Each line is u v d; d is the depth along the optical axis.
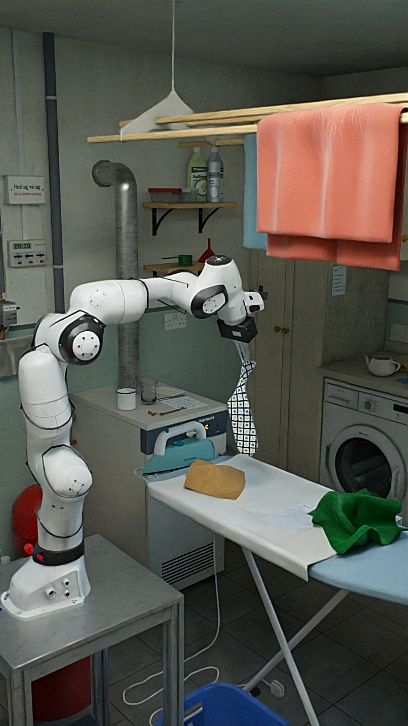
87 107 3.208
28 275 3.170
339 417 3.688
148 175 3.489
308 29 2.865
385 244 1.555
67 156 3.188
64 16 2.682
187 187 3.560
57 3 2.489
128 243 3.218
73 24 2.816
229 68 3.695
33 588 1.763
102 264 3.410
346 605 3.225
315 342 3.759
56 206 3.131
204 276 1.911
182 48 3.289
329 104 1.708
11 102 2.977
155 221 3.562
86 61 3.164
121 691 2.670
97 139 2.227
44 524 1.780
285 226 1.674
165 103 2.212
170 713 1.919
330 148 1.551
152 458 2.436
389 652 2.907
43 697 2.488
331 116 1.539
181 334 3.814
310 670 2.794
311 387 3.838
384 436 3.473
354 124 1.508
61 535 1.780
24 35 2.962
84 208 3.292
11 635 1.688
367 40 3.077
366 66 3.752
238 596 3.285
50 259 3.226
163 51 3.369
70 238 3.273
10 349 3.118
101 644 1.720
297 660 2.851
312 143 1.619
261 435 4.184
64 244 3.258
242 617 3.128
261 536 1.961
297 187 1.651
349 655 2.885
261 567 3.534
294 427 3.976
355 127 1.510
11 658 1.607
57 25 2.837
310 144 1.623
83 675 2.535
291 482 2.327
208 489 2.243
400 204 1.497
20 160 3.034
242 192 3.912
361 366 3.713
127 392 3.218
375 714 2.569
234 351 4.098
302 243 1.702
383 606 3.221
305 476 3.969
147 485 2.324
